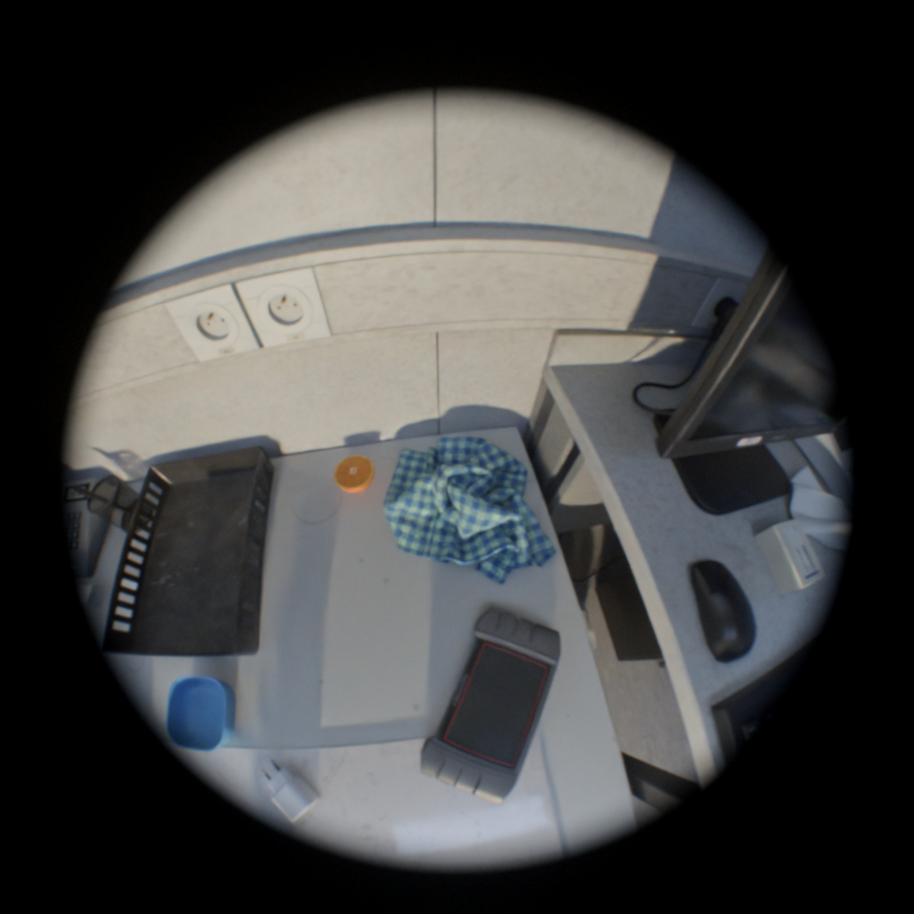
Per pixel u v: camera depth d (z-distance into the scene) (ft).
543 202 0.932
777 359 0.651
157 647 1.182
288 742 1.057
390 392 1.631
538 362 1.625
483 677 1.159
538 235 0.966
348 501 1.706
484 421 1.978
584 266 1.020
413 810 0.941
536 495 1.766
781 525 0.982
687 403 0.801
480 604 1.436
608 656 3.366
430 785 1.001
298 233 0.885
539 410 1.814
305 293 0.932
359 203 0.851
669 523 1.110
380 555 1.549
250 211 0.774
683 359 1.663
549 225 1.010
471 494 1.555
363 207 0.865
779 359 0.651
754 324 0.541
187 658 1.190
